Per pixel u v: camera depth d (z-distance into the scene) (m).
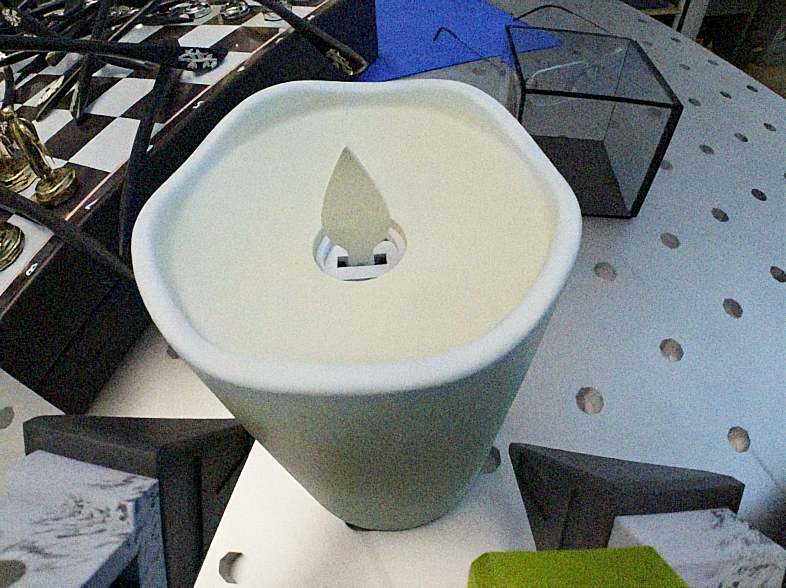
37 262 0.153
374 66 0.354
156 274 0.066
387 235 0.093
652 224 0.240
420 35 0.390
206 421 0.099
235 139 0.092
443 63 0.353
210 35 0.269
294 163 0.097
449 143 0.095
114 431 0.065
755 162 0.276
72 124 0.216
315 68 0.280
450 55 0.362
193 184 0.085
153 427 0.077
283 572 0.146
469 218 0.087
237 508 0.160
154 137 0.197
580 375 0.188
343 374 0.052
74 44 0.176
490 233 0.083
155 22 0.292
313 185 0.096
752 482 0.152
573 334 0.200
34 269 0.146
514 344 0.058
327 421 0.059
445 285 0.078
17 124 0.145
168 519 0.062
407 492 0.099
